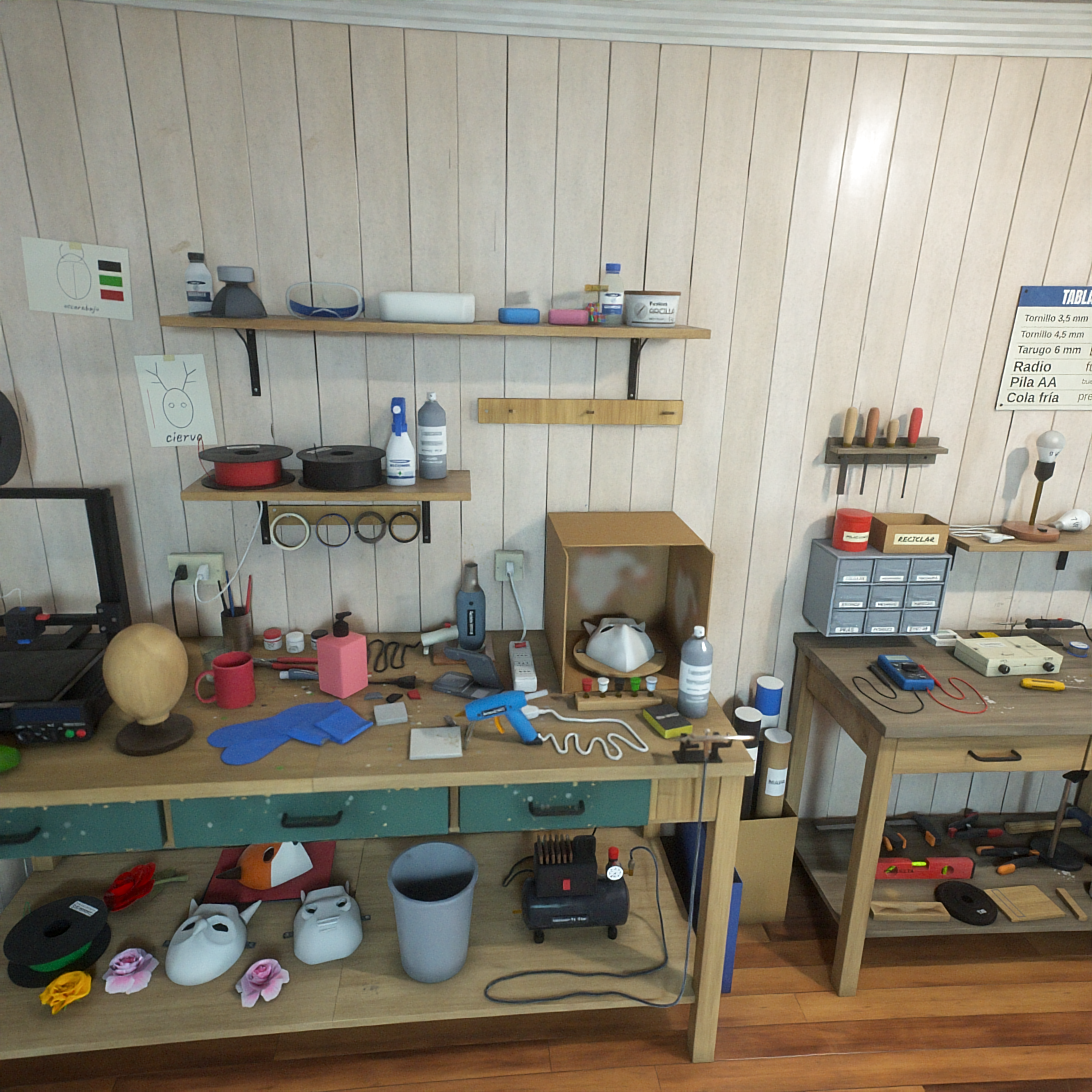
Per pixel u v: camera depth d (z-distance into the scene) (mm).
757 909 2214
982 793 2451
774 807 2144
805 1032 1916
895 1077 1821
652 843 2273
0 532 1919
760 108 1792
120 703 1506
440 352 1886
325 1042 1858
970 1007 2003
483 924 1974
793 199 1859
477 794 1533
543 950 1903
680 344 1936
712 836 1656
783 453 2049
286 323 1626
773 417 2016
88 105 1668
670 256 1870
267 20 1652
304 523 1938
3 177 1694
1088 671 2034
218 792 1462
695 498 2064
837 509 2113
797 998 2004
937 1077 1826
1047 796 2477
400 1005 1754
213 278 1789
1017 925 2024
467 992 1788
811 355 1976
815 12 1708
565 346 1910
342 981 1810
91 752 1543
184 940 1829
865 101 1809
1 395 1646
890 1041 1904
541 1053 1842
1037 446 2017
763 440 2036
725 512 2084
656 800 1602
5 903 2073
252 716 1677
